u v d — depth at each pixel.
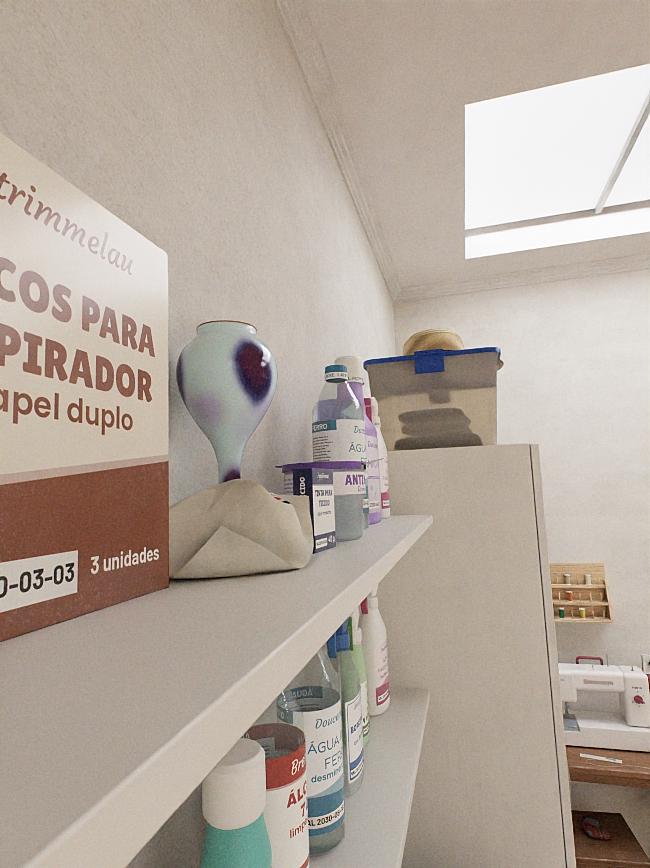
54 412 0.265
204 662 0.189
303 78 1.291
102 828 0.104
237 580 0.365
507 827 1.081
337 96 1.427
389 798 0.714
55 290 0.272
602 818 2.138
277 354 0.962
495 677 1.117
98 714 0.147
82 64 0.487
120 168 0.534
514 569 1.129
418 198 1.956
